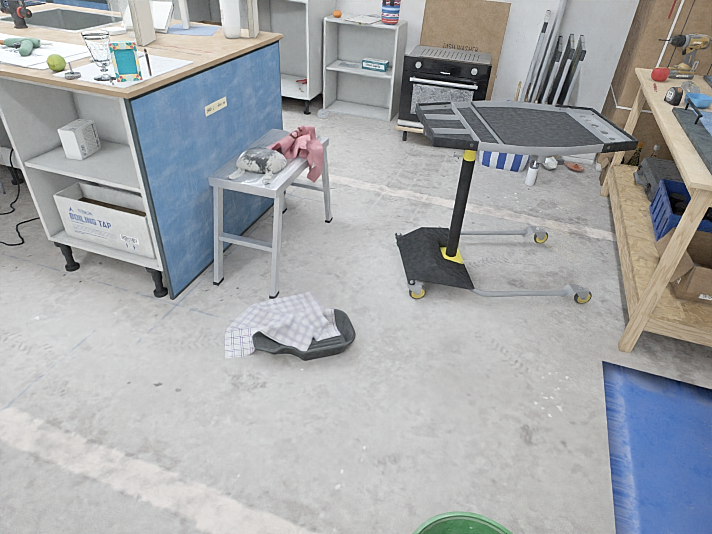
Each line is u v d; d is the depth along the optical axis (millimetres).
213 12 4345
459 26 3758
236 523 1360
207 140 2061
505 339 2017
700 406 1781
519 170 3377
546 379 1852
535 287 2317
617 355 1977
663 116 2057
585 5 3470
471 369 1873
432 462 1545
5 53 1830
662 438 1660
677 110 2076
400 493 1456
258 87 2352
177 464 1493
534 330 2072
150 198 1811
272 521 1370
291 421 1640
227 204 2334
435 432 1635
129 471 1467
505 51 3797
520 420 1693
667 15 2849
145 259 2050
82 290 2124
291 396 1724
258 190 1933
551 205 3002
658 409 1759
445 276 2142
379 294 2211
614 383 1849
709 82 2529
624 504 1462
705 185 1521
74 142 1941
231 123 2204
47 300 2060
